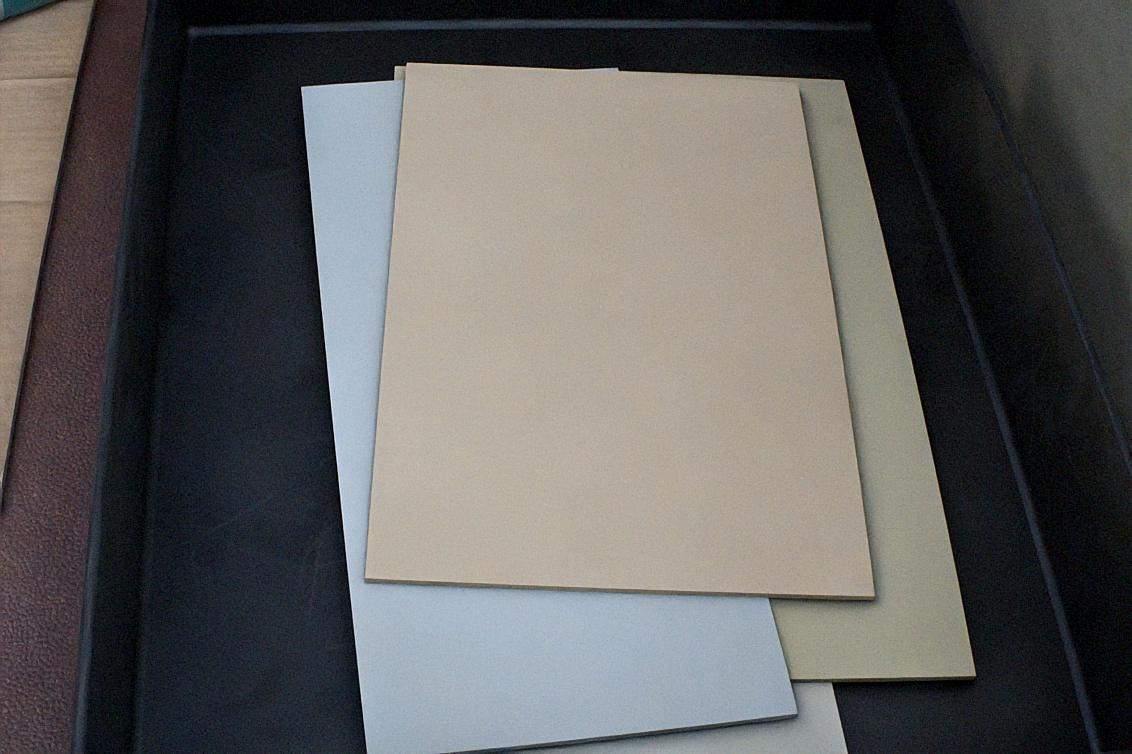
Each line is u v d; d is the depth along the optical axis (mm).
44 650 413
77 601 422
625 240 490
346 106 528
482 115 524
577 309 473
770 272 484
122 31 567
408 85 532
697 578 417
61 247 501
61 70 549
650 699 397
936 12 505
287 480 444
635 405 451
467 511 428
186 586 423
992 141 464
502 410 449
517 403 451
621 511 429
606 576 417
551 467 438
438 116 523
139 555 425
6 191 511
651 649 406
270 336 476
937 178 514
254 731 397
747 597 416
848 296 484
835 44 566
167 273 490
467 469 437
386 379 455
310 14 560
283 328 478
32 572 428
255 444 452
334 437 445
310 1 556
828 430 447
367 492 434
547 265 483
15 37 560
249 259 495
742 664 403
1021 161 447
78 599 423
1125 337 492
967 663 406
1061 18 533
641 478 436
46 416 460
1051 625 419
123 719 386
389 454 439
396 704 395
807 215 499
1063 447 421
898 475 443
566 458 439
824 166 519
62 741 397
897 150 532
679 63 556
